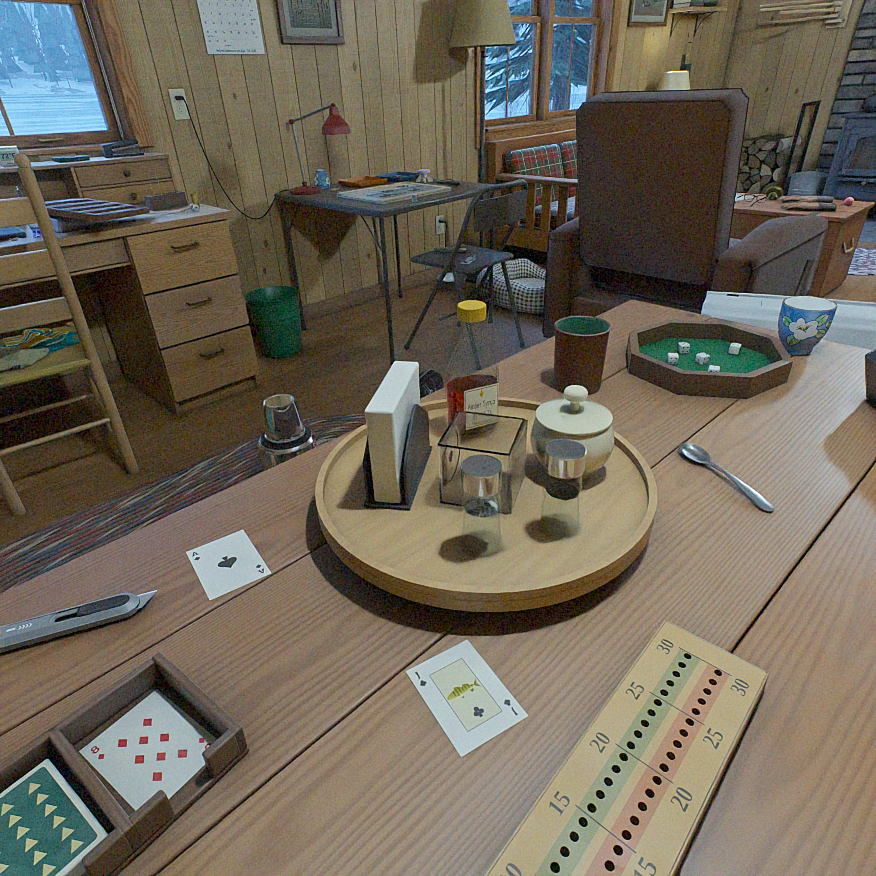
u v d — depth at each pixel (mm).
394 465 628
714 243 2316
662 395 939
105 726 481
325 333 3325
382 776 443
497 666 520
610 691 497
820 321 997
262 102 2928
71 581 631
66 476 2179
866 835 404
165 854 407
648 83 5073
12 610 600
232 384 2688
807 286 2797
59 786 429
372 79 3291
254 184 3034
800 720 472
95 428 2478
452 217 4045
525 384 990
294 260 3185
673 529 666
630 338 1048
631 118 2260
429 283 4065
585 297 2852
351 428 2393
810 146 5629
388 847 404
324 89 3121
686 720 454
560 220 3833
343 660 532
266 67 2888
